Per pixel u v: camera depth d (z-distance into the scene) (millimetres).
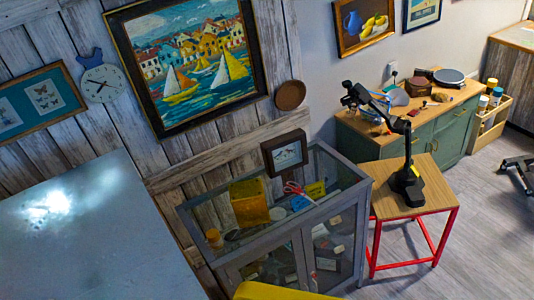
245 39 1788
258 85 1974
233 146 2132
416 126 2280
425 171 2120
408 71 2696
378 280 2364
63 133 1599
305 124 2334
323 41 2130
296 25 1919
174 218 2247
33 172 1617
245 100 1986
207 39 1691
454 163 3089
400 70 2641
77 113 1558
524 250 2318
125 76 1610
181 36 1619
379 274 2398
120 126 1732
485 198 2733
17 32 1280
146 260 1375
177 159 2012
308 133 2433
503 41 2909
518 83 2988
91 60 1451
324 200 1583
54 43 1371
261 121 2172
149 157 1914
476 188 2828
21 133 1472
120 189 1454
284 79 2085
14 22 1233
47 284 1278
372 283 2355
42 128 1508
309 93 2305
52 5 1271
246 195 1400
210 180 2225
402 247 2533
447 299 2164
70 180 1431
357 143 2427
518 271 2209
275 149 1617
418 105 2437
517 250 2329
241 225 1496
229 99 1946
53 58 1401
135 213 1431
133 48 1537
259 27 1818
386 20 2270
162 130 1827
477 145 3071
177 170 2021
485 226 2534
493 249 2374
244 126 2123
